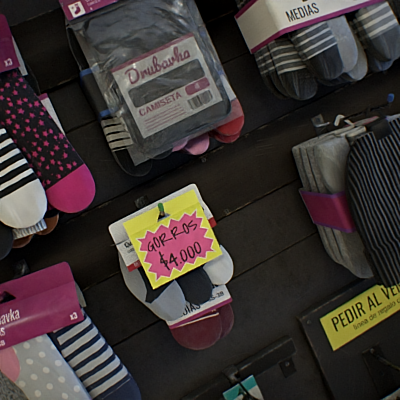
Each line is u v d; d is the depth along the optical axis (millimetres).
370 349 695
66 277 470
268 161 661
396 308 707
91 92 501
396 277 545
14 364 454
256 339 673
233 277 668
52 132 442
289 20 513
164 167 642
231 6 648
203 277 520
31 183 433
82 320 469
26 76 486
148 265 467
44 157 443
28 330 450
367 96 698
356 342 693
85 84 504
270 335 678
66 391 460
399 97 711
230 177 648
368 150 543
